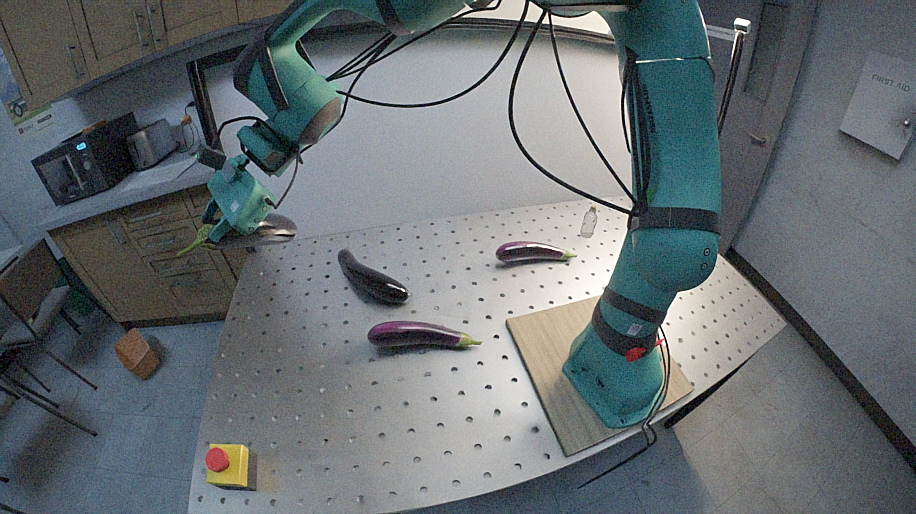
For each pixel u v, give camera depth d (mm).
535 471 402
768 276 1563
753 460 805
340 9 1154
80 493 497
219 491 315
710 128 249
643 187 274
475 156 864
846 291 975
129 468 679
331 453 413
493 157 880
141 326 1278
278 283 719
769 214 1517
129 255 963
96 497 520
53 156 643
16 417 566
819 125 1029
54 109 769
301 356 560
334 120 415
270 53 311
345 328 625
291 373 526
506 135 847
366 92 680
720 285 715
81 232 802
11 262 706
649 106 269
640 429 440
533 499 869
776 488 672
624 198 1087
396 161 812
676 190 267
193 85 496
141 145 933
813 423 832
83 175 762
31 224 988
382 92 691
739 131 1377
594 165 986
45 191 954
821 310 1141
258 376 509
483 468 410
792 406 942
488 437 454
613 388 444
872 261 815
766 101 1141
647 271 295
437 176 871
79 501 472
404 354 583
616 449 993
